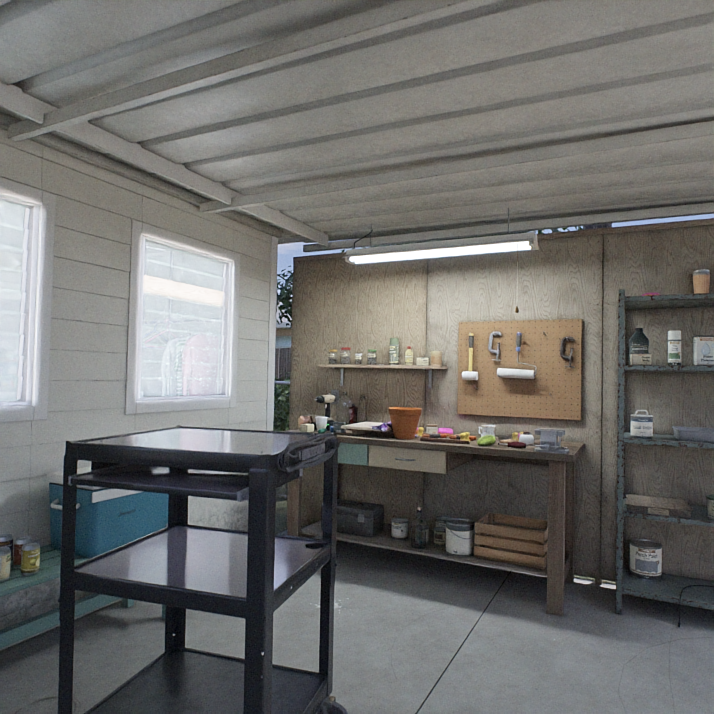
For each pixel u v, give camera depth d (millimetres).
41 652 2433
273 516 1461
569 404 3474
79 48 1876
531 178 3025
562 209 3520
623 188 3088
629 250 3371
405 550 3390
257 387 4108
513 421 3654
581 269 3494
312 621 2812
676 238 3258
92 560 1712
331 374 4301
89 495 2401
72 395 2755
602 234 3445
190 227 3478
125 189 3037
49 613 2385
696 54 1790
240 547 1886
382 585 3317
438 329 3915
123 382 3034
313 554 1829
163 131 2530
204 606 1471
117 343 2992
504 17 1643
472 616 2909
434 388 3913
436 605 3041
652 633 2745
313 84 2071
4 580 2113
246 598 1432
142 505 2636
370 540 3561
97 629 2666
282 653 2481
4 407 2447
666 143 2299
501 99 2135
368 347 4162
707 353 2958
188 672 1952
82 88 2152
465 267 3841
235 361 3865
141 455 1545
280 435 1939
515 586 3342
